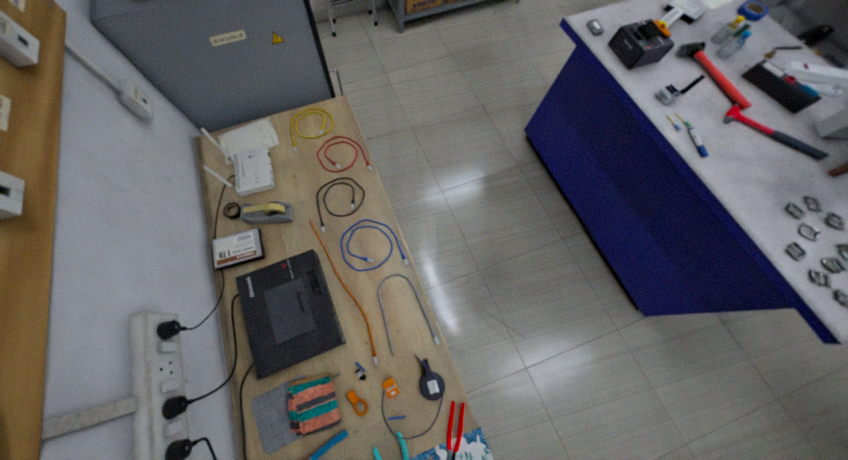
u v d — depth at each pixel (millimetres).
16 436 322
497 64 2217
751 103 1098
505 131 1994
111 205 574
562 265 1657
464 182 1854
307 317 742
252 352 716
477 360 1485
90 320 459
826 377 1447
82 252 485
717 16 1272
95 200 543
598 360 1481
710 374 1454
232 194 931
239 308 804
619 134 1295
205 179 951
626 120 1244
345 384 736
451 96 2108
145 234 636
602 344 1507
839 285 854
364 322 789
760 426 1375
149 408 474
